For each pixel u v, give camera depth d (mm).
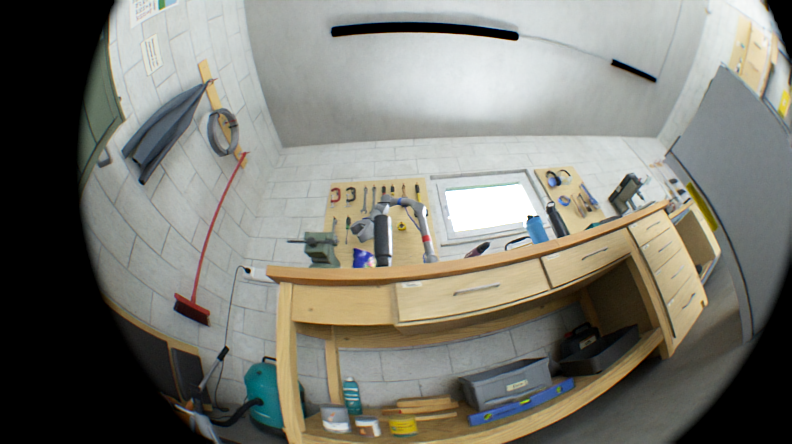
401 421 410
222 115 1073
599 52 1933
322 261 724
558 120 2559
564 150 2524
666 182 2297
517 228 1757
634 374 482
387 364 932
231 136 1153
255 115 1561
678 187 2211
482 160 2252
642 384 343
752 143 171
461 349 1039
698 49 1777
